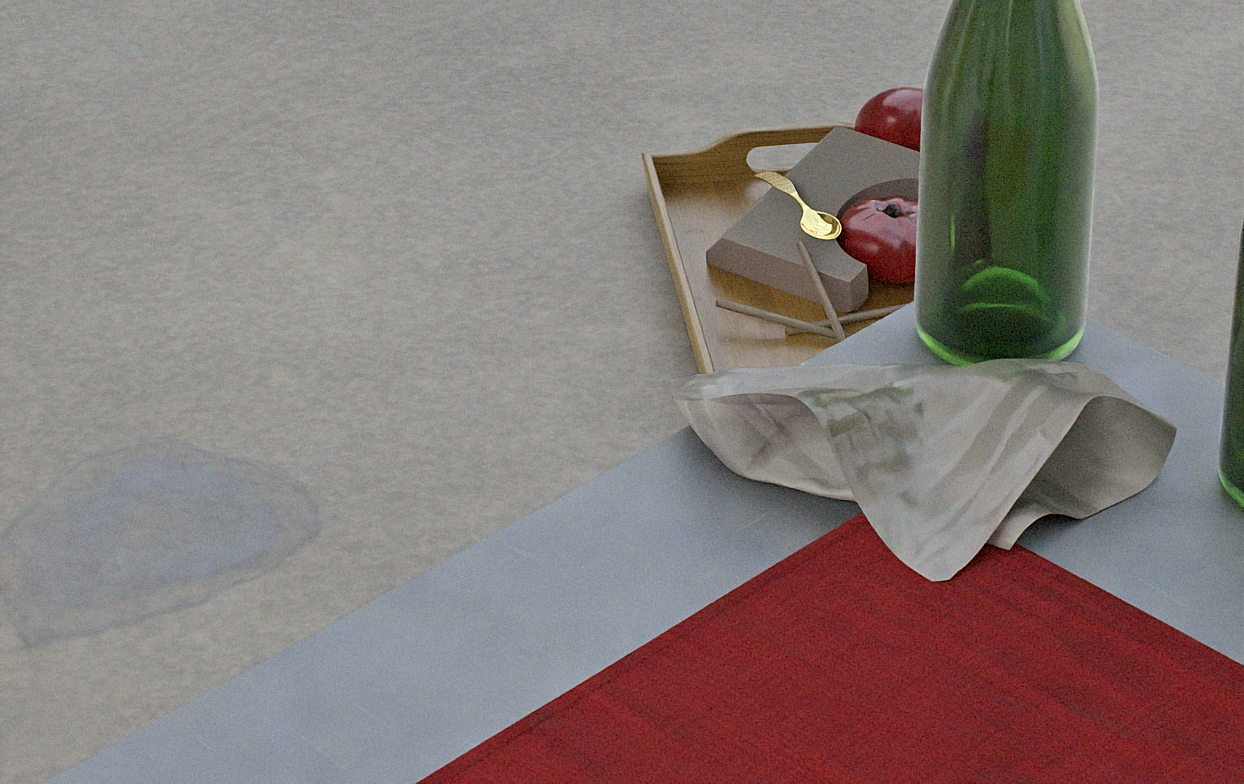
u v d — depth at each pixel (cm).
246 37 373.2
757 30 376.9
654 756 151.5
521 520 166.5
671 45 373.5
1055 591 162.3
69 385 315.2
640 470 170.2
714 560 164.0
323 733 152.7
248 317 325.5
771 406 167.3
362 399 314.1
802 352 319.9
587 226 340.9
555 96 363.3
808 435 169.9
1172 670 157.4
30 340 321.5
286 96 362.2
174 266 333.1
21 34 372.6
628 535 165.6
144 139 353.9
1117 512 167.9
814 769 151.0
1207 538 166.2
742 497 168.4
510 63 369.3
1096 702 155.3
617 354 321.3
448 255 335.7
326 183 347.1
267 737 152.4
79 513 298.3
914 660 157.6
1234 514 168.0
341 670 156.5
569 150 353.6
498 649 157.9
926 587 162.3
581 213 343.0
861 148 338.7
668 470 170.3
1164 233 341.6
